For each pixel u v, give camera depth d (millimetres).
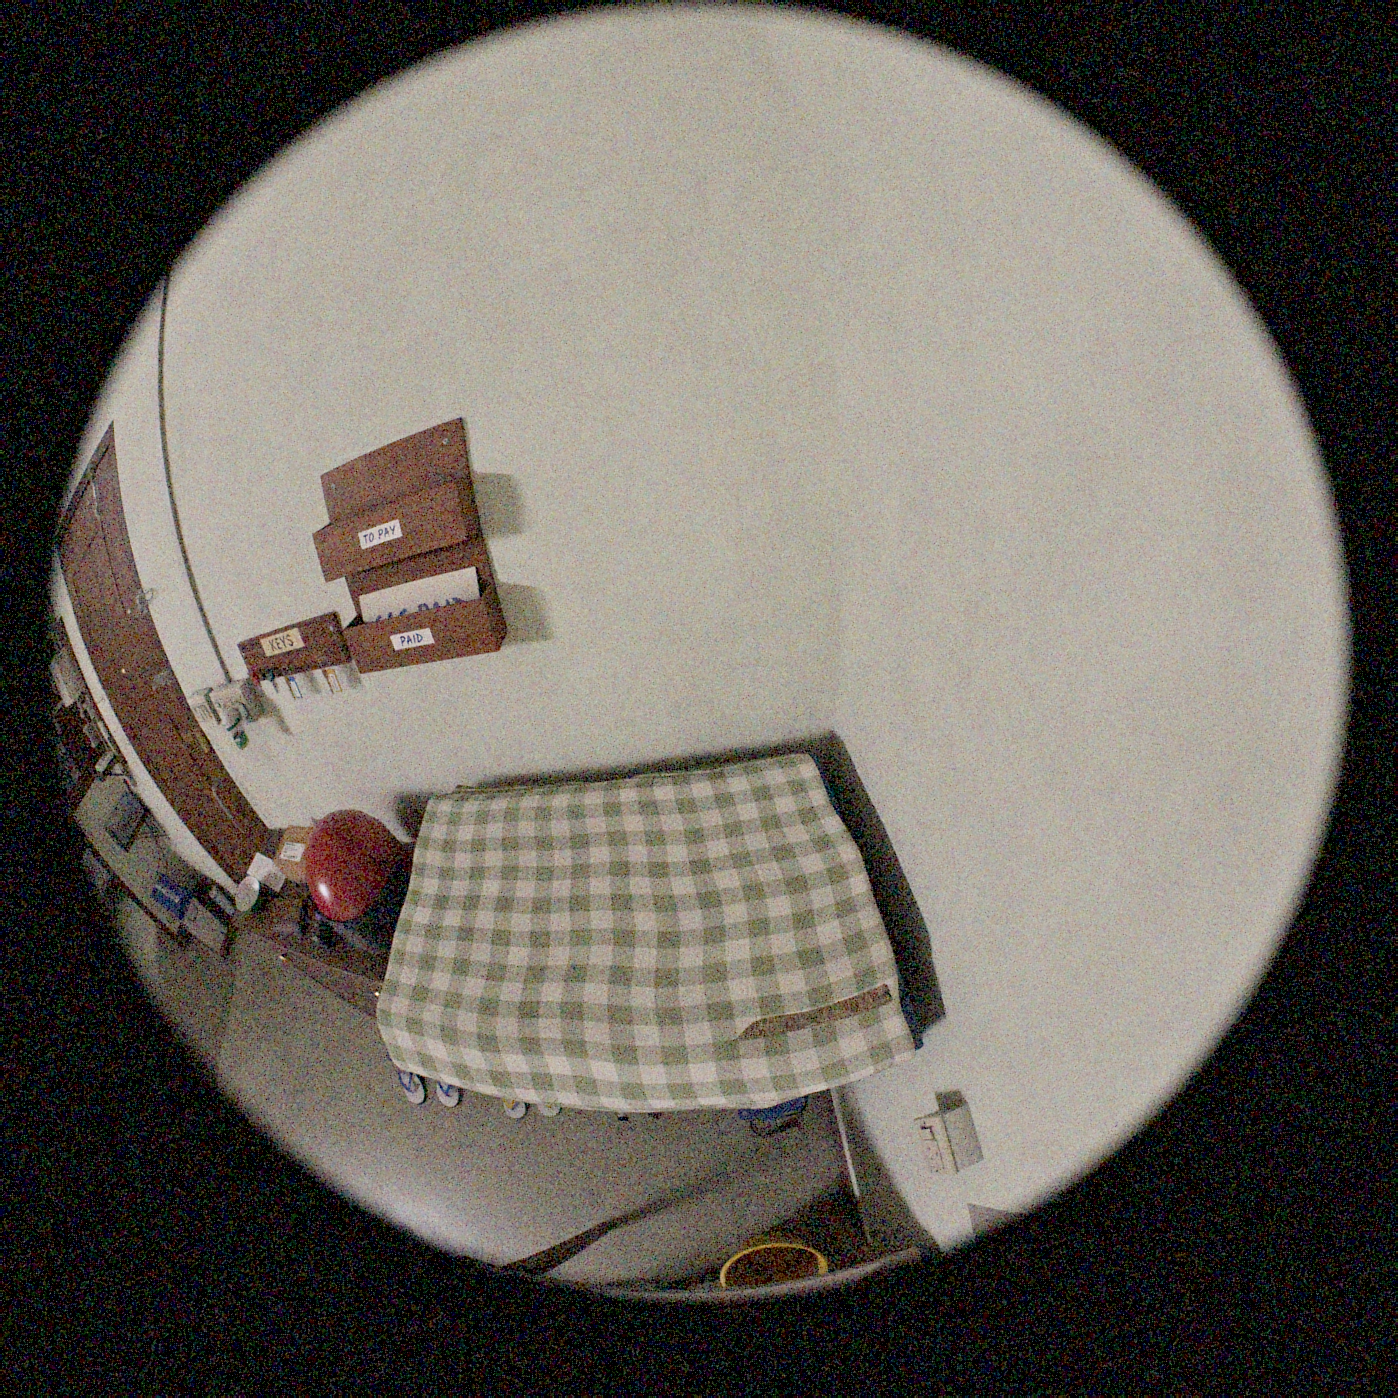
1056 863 223
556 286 401
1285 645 53
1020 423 220
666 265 404
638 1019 355
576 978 398
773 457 547
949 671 385
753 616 655
